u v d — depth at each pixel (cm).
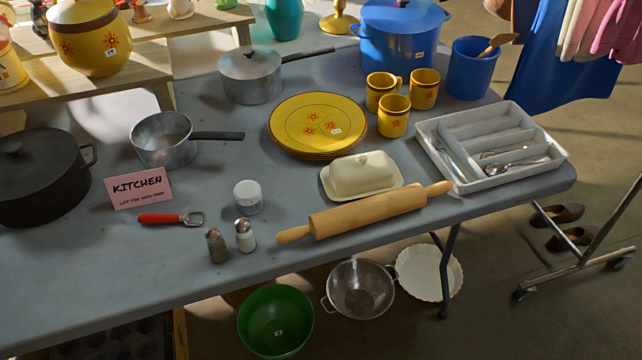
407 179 108.4
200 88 136.5
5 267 93.1
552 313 162.2
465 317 161.6
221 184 108.4
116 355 146.2
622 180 206.8
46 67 116.6
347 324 160.6
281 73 132.8
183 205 103.9
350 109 122.5
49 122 126.2
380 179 103.0
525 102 148.5
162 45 123.4
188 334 159.1
